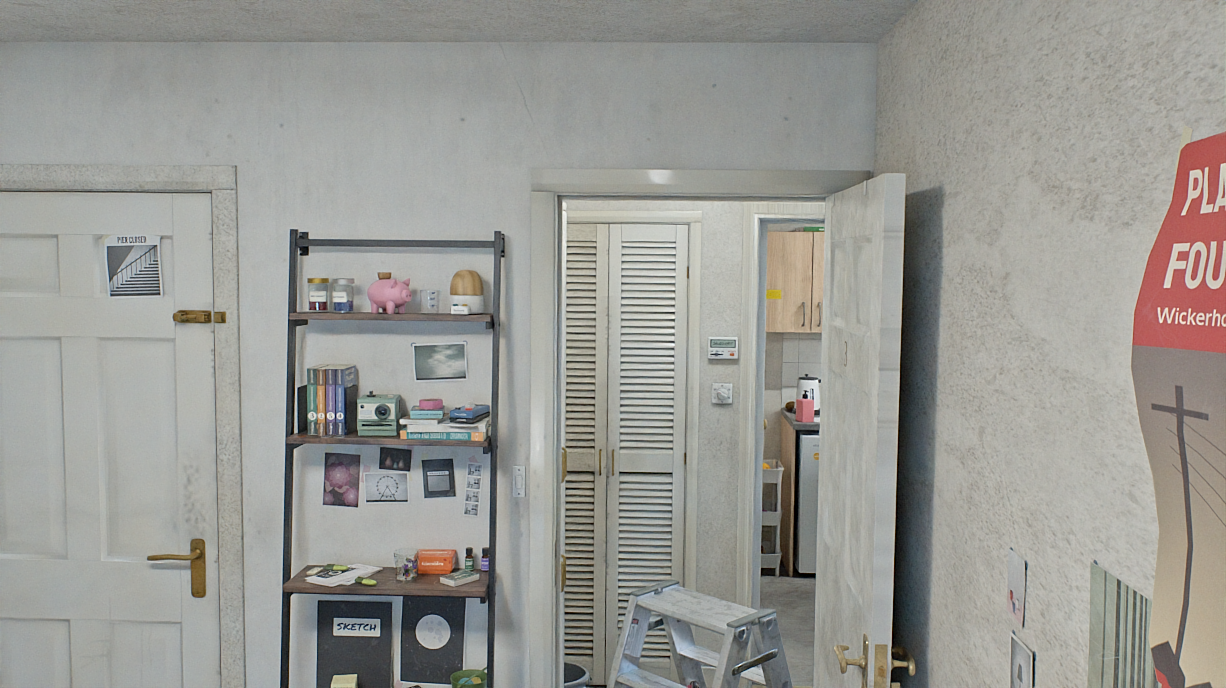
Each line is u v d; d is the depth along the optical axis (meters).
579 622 4.428
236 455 2.847
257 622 2.897
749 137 2.739
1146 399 1.104
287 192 2.803
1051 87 1.479
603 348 4.327
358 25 2.567
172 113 2.800
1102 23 1.308
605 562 4.395
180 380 2.858
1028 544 1.547
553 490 2.833
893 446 2.025
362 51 2.766
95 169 2.804
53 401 2.885
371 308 2.730
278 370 2.841
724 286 4.285
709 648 4.402
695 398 4.308
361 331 2.823
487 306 2.803
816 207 4.227
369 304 2.816
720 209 4.262
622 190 2.753
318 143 2.789
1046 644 1.470
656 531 4.393
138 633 2.924
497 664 2.877
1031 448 1.540
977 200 1.822
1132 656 1.196
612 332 4.320
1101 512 1.292
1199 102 1.067
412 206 2.791
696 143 2.746
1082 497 1.351
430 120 2.772
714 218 4.266
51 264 2.858
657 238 4.283
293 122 2.788
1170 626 1.089
